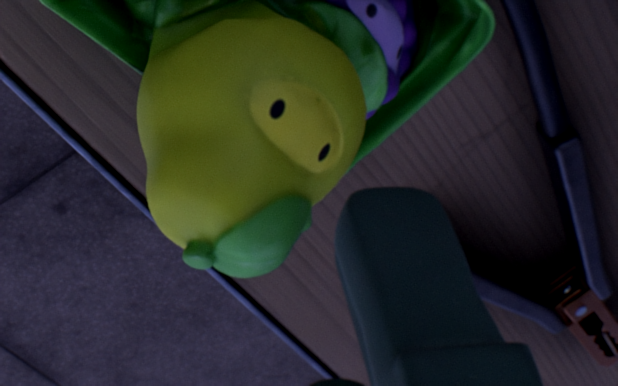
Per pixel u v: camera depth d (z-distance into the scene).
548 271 0.359
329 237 0.336
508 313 0.370
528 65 0.287
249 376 1.728
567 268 0.357
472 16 0.241
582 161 0.302
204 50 0.194
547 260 0.355
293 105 0.187
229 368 1.710
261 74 0.188
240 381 1.734
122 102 0.298
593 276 0.335
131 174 0.313
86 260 1.534
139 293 1.583
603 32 0.299
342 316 0.359
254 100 0.187
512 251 0.350
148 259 1.543
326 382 0.160
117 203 1.475
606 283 0.339
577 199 0.311
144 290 1.580
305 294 0.350
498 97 0.309
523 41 0.282
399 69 0.243
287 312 0.355
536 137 0.320
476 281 0.328
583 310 0.345
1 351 1.639
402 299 0.115
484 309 0.113
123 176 0.314
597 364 0.400
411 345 0.107
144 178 0.314
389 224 0.127
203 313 1.622
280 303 0.352
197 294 1.596
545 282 0.362
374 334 0.114
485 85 0.306
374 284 0.119
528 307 0.340
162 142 0.196
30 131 1.391
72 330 1.621
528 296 0.340
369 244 0.124
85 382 1.700
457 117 0.312
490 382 0.098
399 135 0.314
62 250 1.519
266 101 0.187
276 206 0.183
